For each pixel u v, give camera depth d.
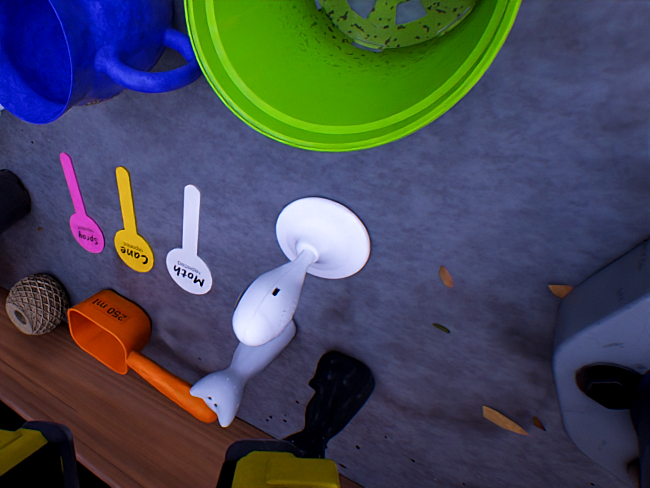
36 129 0.511
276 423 0.496
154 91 0.261
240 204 0.382
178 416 0.545
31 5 0.331
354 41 0.269
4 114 0.536
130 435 0.532
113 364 0.555
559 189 0.243
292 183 0.342
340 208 0.321
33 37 0.340
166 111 0.384
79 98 0.283
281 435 0.501
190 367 0.549
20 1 0.321
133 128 0.417
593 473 0.305
